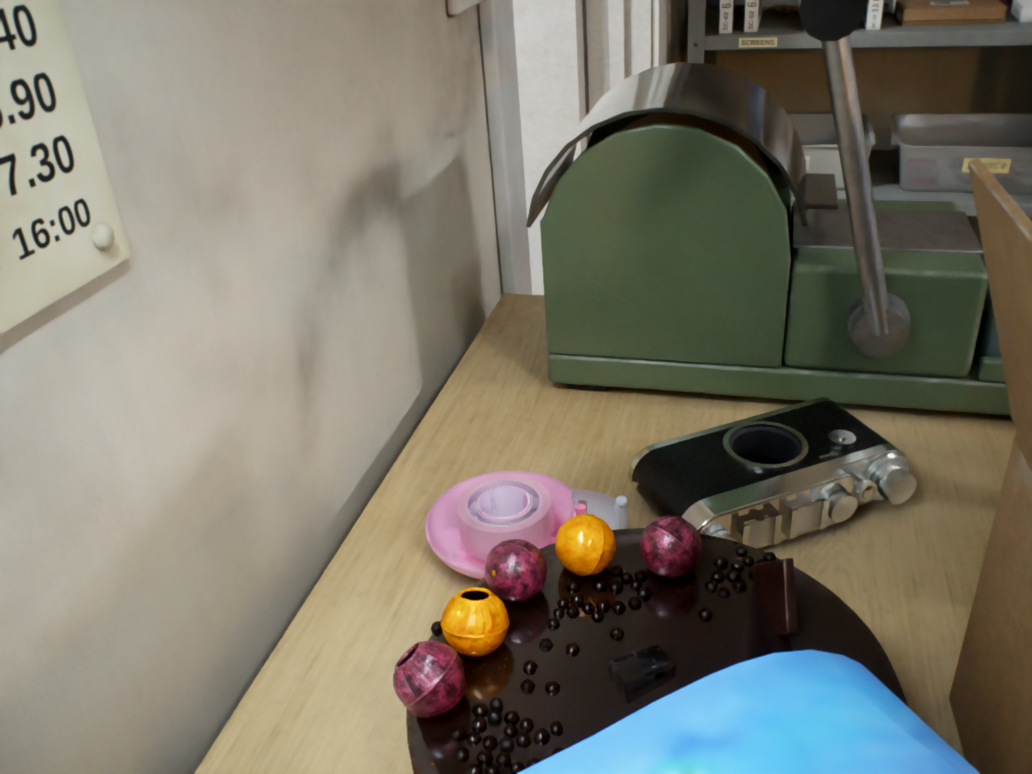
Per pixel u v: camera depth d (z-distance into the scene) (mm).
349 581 458
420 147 608
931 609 414
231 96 393
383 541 484
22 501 295
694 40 1839
